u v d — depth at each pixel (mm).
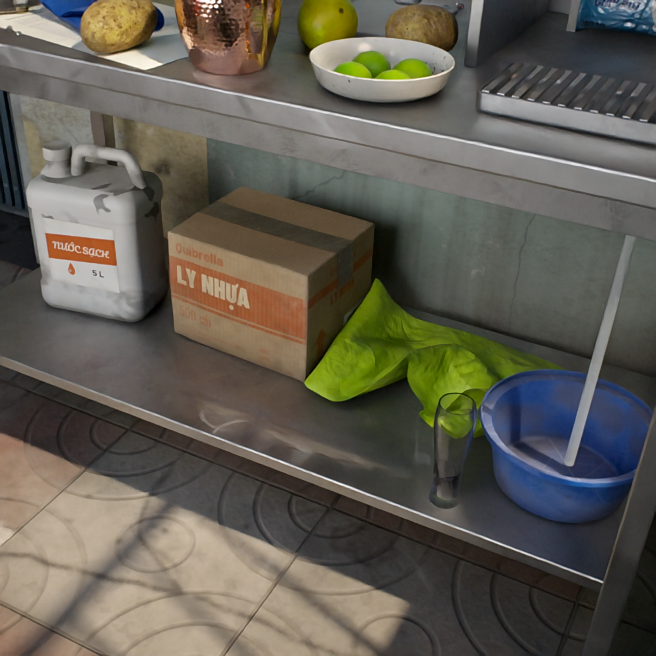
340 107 904
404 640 1263
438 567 1376
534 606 1320
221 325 1419
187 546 1397
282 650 1244
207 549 1393
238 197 1495
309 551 1396
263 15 912
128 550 1387
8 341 1459
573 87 959
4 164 2270
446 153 859
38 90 1096
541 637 1274
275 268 1308
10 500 1469
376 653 1244
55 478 1515
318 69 919
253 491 1503
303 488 1512
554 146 833
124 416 1656
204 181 1727
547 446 1275
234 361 1431
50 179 1434
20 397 1694
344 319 1436
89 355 1433
